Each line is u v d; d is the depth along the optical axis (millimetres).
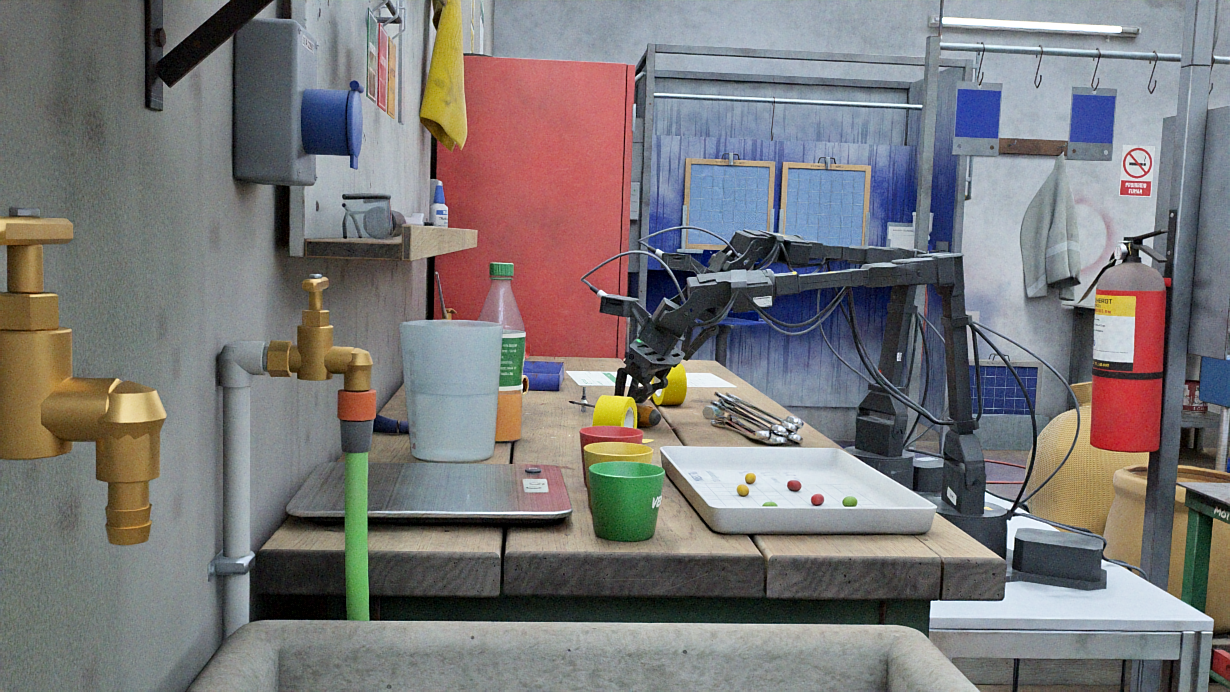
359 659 844
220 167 886
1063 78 6642
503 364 1455
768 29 6482
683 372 1831
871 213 6410
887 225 6201
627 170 2648
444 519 1038
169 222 765
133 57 688
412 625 866
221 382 886
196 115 819
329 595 956
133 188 694
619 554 977
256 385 1023
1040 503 3598
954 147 4097
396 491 1099
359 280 1620
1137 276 2670
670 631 874
